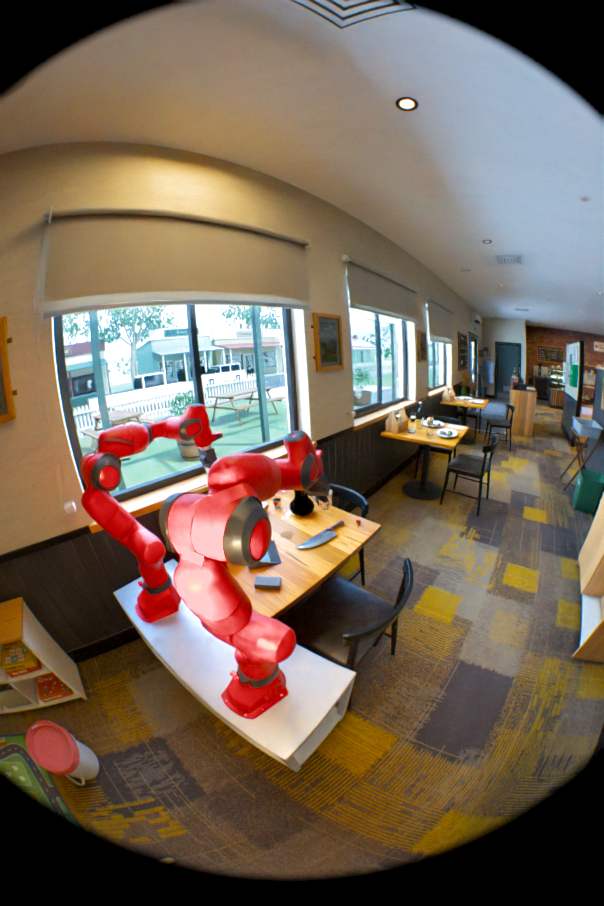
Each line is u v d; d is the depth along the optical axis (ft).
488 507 7.812
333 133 3.084
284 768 1.831
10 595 2.367
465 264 10.138
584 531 4.933
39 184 1.686
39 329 2.627
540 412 19.745
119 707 2.470
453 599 4.714
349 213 6.765
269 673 1.850
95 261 2.885
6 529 2.481
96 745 1.471
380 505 9.123
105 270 3.042
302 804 1.138
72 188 2.166
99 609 3.642
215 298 4.465
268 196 4.793
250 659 1.647
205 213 3.979
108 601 3.785
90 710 2.155
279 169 4.416
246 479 1.587
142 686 3.075
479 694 2.363
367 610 3.495
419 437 8.338
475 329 21.994
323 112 2.459
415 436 8.470
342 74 1.418
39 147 1.209
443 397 14.039
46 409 2.929
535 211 3.826
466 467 7.786
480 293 15.204
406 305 9.801
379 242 8.156
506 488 8.704
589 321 13.821
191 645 2.537
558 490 7.531
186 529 1.355
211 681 2.072
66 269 2.603
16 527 2.620
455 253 9.025
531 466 9.990
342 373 7.521
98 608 3.629
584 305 10.269
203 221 3.918
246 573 3.388
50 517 3.069
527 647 2.782
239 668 1.886
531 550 5.281
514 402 14.208
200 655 2.407
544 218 3.921
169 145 2.890
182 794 1.095
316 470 2.698
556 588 3.729
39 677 2.128
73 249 2.571
